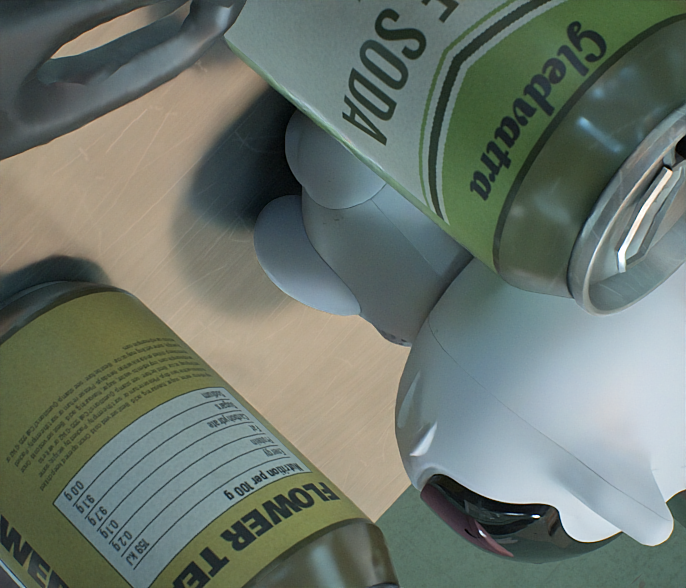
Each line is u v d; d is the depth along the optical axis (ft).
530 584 4.117
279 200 1.589
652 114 1.134
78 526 1.302
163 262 1.550
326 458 2.068
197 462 1.306
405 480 2.291
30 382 1.345
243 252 1.637
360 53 1.206
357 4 1.204
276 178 1.596
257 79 1.476
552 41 1.147
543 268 1.187
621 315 1.342
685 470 1.492
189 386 1.361
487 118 1.155
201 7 1.078
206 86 1.430
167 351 1.388
